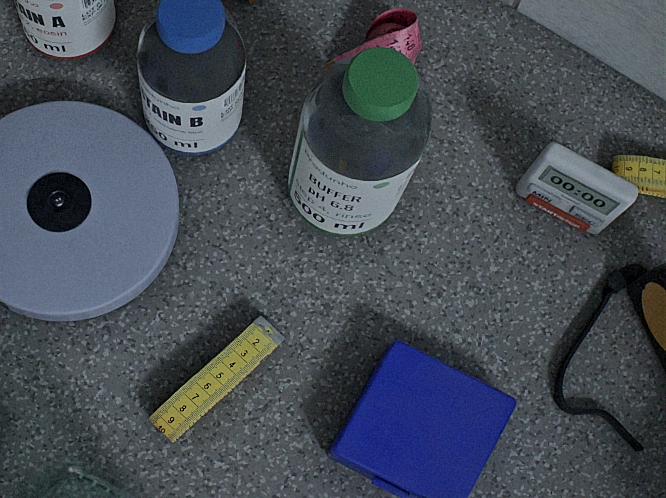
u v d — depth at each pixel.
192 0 0.592
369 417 0.620
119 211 0.671
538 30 0.754
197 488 0.637
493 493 0.633
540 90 0.736
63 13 0.672
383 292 0.683
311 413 0.654
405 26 0.730
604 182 0.631
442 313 0.677
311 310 0.679
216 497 0.634
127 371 0.664
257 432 0.650
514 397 0.656
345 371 0.664
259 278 0.687
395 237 0.697
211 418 0.653
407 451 0.612
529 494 0.632
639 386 0.656
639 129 0.725
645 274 0.647
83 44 0.718
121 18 0.757
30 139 0.690
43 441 0.647
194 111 0.640
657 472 0.634
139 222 0.669
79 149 0.687
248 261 0.691
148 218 0.670
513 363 0.664
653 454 0.639
